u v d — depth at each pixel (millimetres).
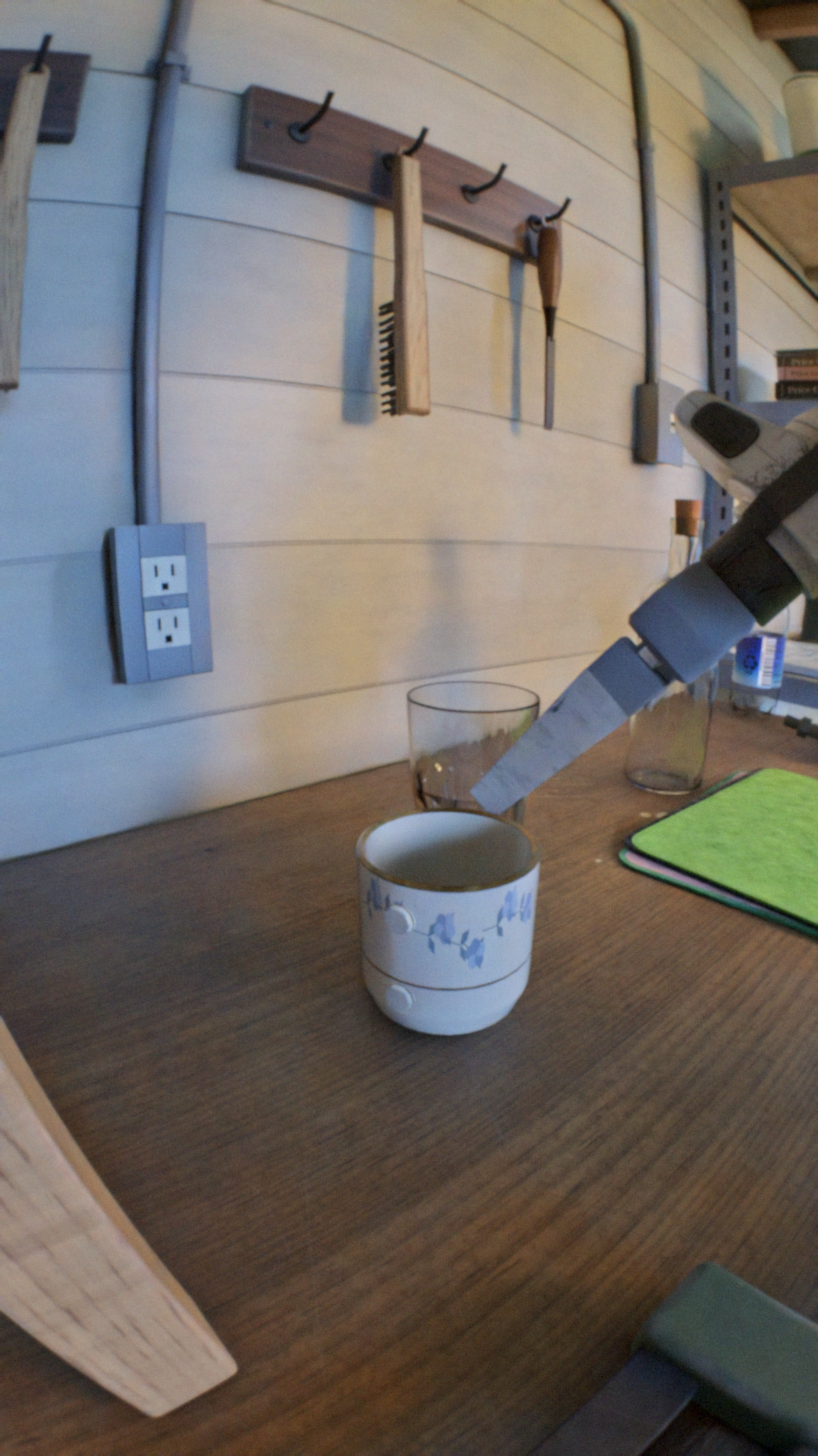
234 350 459
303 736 606
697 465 922
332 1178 215
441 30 440
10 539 399
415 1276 177
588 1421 114
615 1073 266
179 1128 232
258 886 424
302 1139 232
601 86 592
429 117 479
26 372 369
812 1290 154
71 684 457
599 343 717
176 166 370
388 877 267
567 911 398
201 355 444
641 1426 111
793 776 607
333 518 563
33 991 304
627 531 843
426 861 342
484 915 265
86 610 450
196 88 347
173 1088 253
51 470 403
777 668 818
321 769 629
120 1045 275
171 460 457
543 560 751
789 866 427
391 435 575
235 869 445
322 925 382
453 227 530
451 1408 132
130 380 417
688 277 802
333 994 321
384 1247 187
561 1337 153
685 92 695
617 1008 308
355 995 321
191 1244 182
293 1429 123
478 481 656
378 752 668
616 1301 164
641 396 781
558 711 320
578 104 581
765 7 712
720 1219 189
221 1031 290
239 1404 129
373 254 502
